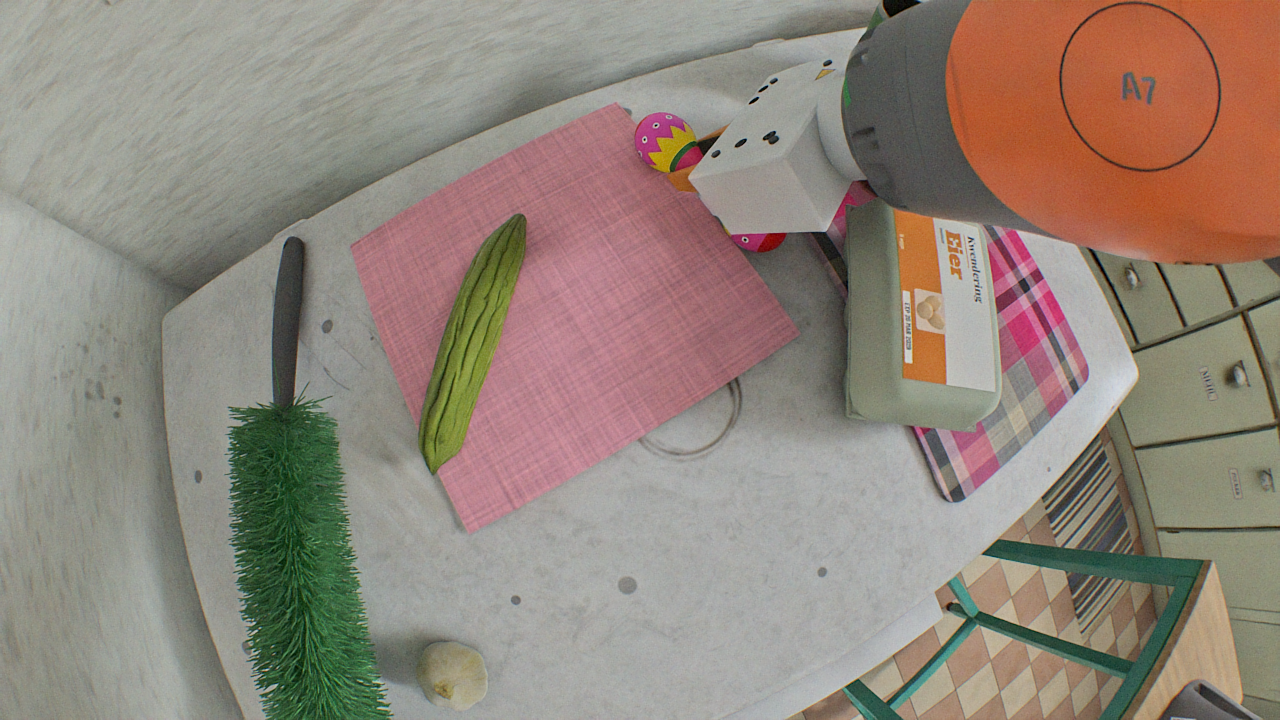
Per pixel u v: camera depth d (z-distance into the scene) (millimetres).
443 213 335
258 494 208
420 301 313
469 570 261
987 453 265
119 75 188
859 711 803
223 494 274
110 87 188
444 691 202
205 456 283
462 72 398
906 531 257
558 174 342
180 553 285
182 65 223
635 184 337
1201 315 595
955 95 115
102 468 233
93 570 181
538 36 398
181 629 240
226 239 411
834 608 245
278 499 222
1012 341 290
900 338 223
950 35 110
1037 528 964
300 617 189
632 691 234
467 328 265
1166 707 155
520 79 441
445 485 274
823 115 190
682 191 334
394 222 335
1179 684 160
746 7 454
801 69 238
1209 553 570
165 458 318
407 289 316
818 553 257
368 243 330
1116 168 75
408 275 320
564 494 275
